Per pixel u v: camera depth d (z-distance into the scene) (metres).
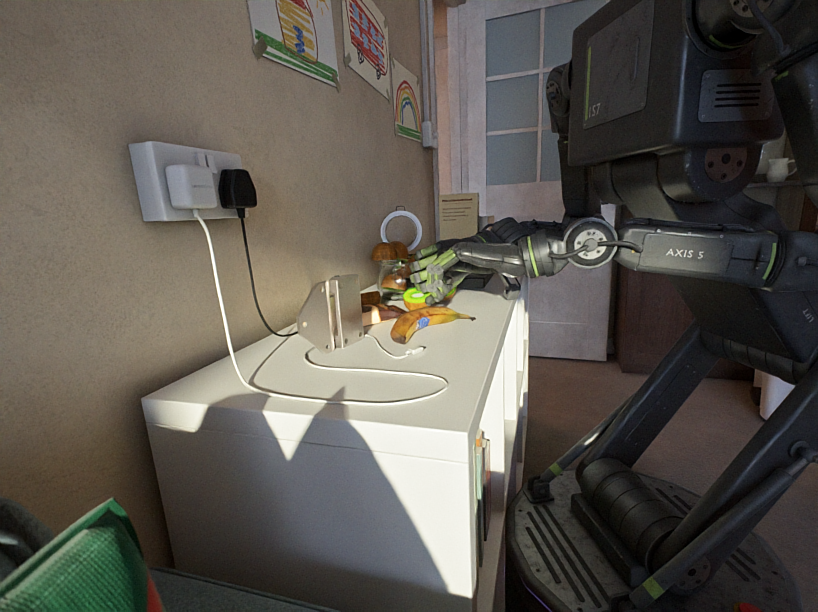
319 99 0.870
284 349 0.622
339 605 0.462
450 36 2.394
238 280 0.651
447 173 3.159
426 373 0.504
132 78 0.482
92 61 0.441
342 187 0.975
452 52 2.410
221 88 0.611
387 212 1.255
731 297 0.743
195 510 0.495
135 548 0.154
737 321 0.783
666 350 2.196
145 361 0.503
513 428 1.077
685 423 1.789
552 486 1.053
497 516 0.779
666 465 1.520
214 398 0.466
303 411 0.424
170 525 0.515
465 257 0.591
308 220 0.839
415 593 0.427
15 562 0.193
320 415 0.414
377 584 0.439
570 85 0.795
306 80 0.823
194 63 0.565
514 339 1.066
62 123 0.415
